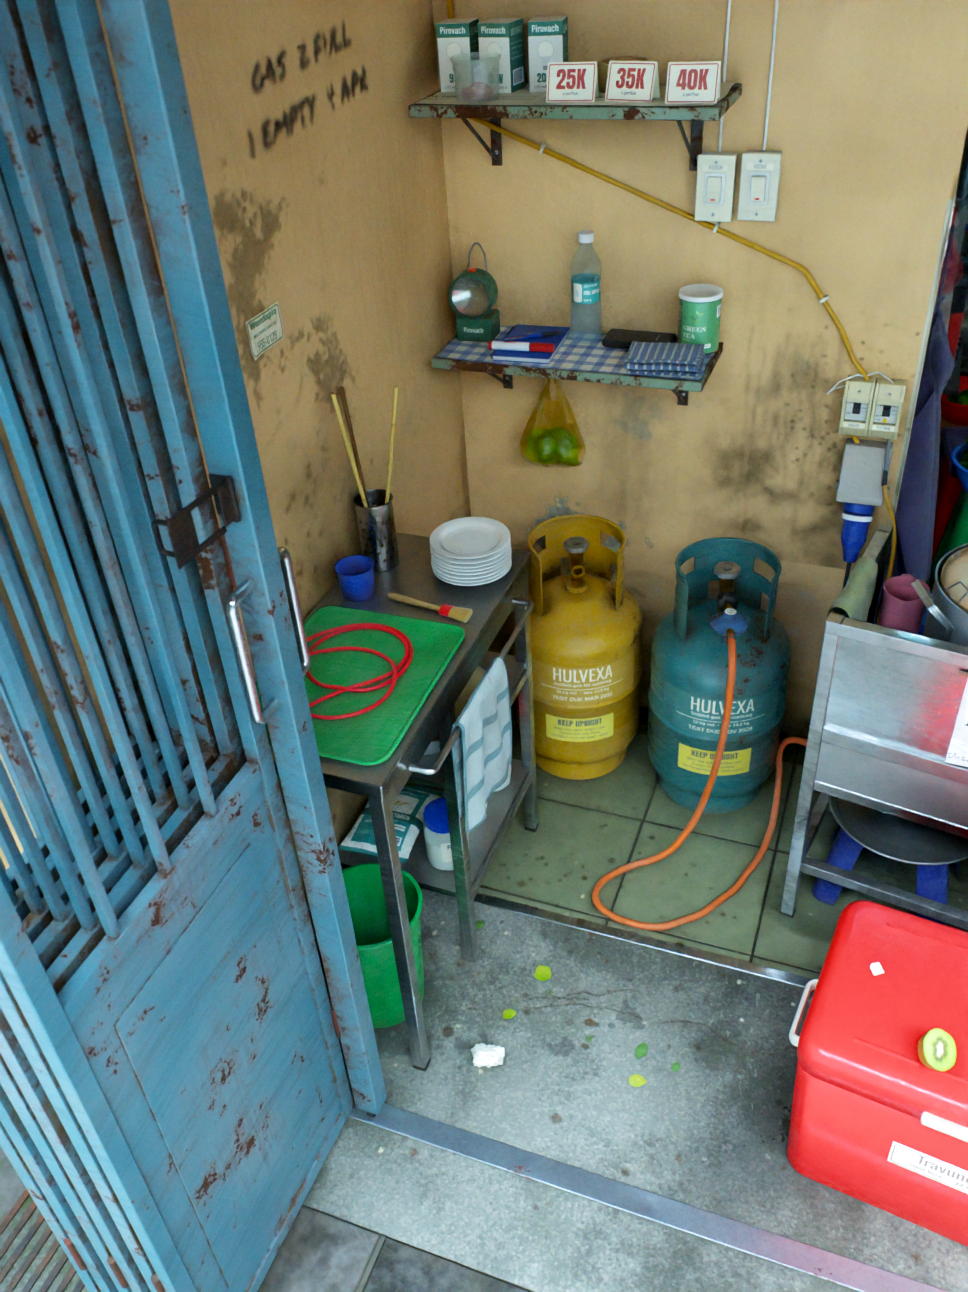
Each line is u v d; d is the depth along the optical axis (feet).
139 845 4.212
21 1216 6.138
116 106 3.227
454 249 7.586
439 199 7.291
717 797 8.098
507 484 8.552
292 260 5.727
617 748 8.471
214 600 4.206
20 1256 5.961
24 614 3.590
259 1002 5.104
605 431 7.977
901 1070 5.247
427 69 6.807
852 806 7.267
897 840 6.995
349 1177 6.205
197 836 4.368
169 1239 4.689
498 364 7.158
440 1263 5.801
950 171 6.233
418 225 7.059
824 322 6.969
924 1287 5.545
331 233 6.053
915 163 6.273
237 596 4.108
